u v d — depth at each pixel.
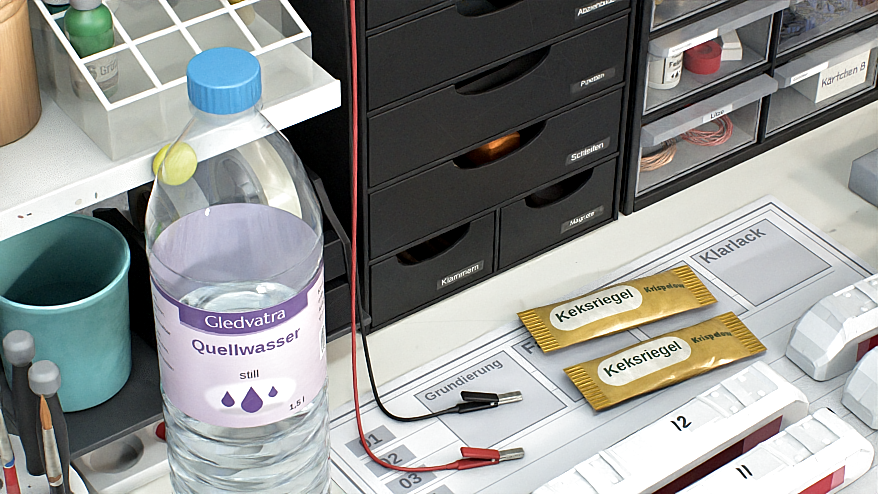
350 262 1.176
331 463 1.154
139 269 1.136
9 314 1.082
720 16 1.282
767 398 1.147
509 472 1.150
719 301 1.269
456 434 1.173
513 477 1.147
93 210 1.167
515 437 1.172
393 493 1.136
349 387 1.205
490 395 1.188
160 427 1.186
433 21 1.126
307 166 1.180
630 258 1.304
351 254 1.174
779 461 1.104
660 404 1.195
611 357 1.208
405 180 1.183
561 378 1.212
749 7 1.291
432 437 1.171
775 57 1.343
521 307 1.264
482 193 1.232
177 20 1.051
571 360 1.225
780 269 1.295
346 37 1.080
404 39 1.119
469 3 1.208
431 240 1.289
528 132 1.299
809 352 1.208
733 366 1.222
